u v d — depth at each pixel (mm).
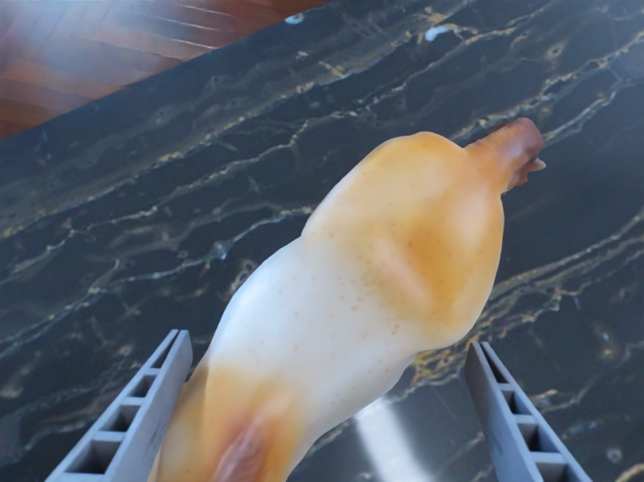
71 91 1364
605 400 339
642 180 400
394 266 92
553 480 77
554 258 377
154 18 1457
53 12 1474
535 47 453
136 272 380
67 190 408
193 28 1439
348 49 456
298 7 1461
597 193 397
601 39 455
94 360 356
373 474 325
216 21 1447
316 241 98
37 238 393
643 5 469
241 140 422
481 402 96
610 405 338
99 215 399
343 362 97
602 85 436
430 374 348
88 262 384
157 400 89
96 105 439
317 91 440
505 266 376
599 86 435
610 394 340
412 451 330
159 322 365
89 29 1446
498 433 86
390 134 421
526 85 437
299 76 446
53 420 342
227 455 90
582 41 454
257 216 396
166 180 410
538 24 463
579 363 348
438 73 444
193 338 361
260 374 98
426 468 326
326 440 333
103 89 1365
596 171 404
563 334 356
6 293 376
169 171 413
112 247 388
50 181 411
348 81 443
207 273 379
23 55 1415
